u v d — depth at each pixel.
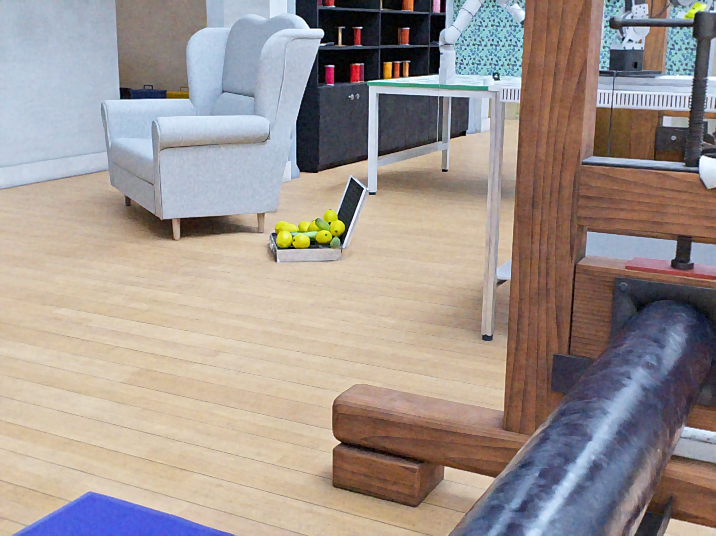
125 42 9.407
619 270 1.875
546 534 0.983
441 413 2.140
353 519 2.115
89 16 6.860
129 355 3.151
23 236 4.908
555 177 1.891
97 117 7.058
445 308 3.727
